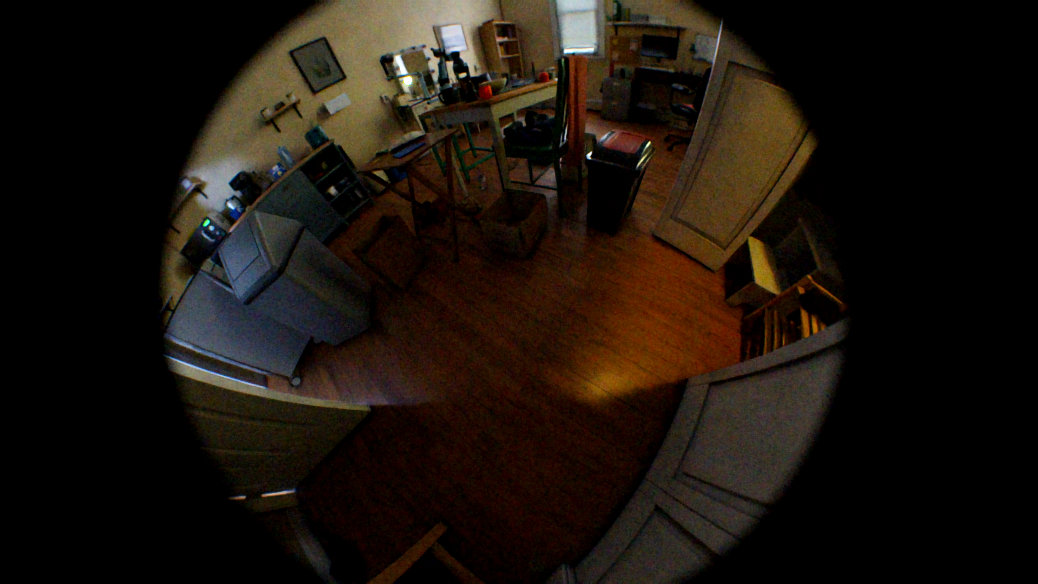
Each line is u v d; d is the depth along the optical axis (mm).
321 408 554
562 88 620
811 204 376
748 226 550
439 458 662
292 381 900
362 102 1571
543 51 2211
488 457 644
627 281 925
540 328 893
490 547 442
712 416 384
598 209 1034
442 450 679
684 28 912
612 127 2103
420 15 1259
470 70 2261
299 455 536
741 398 314
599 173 844
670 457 437
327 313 833
